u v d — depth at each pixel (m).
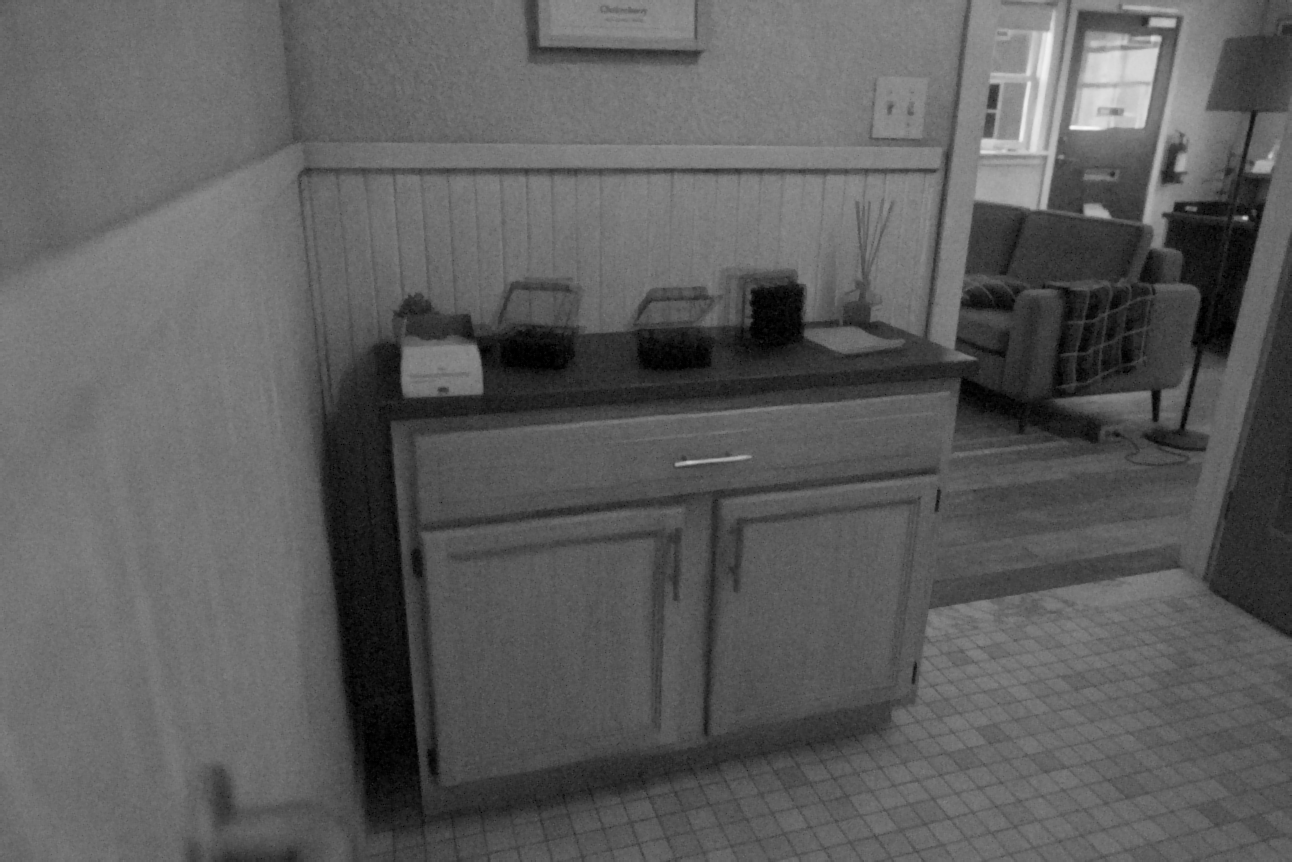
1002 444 3.562
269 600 0.720
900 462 1.576
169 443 0.438
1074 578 2.527
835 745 1.834
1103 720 1.925
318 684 1.065
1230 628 2.290
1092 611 2.357
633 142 1.610
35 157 0.286
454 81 1.489
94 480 0.320
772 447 1.483
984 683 2.045
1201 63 7.054
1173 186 7.360
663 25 1.542
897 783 1.731
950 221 1.839
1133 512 2.967
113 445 0.345
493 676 1.476
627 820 1.628
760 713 1.664
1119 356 3.620
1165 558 2.654
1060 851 1.576
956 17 1.717
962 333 3.856
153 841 0.355
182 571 0.435
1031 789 1.721
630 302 1.708
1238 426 2.376
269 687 0.690
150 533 0.383
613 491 1.424
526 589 1.442
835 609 1.649
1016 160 6.822
